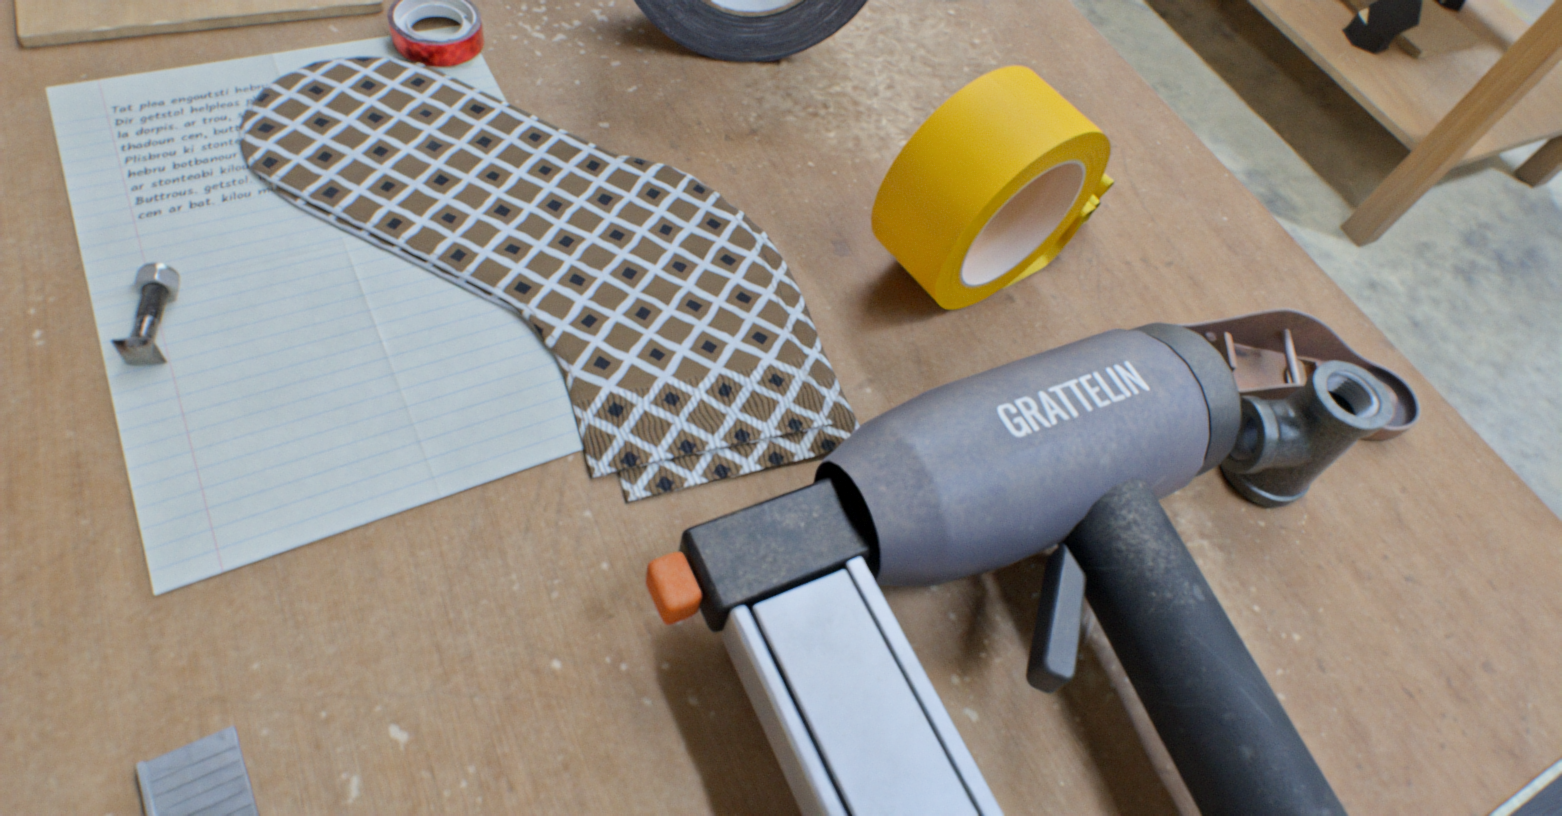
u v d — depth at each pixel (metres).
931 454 0.284
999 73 0.347
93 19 0.404
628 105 0.442
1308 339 0.410
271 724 0.271
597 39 0.464
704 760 0.286
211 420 0.318
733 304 0.380
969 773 0.252
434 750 0.275
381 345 0.346
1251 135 2.039
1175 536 0.301
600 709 0.289
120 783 0.257
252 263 0.356
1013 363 0.323
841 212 0.427
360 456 0.320
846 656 0.263
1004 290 0.417
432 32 0.444
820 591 0.272
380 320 0.351
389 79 0.416
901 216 0.359
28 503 0.293
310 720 0.273
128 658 0.274
